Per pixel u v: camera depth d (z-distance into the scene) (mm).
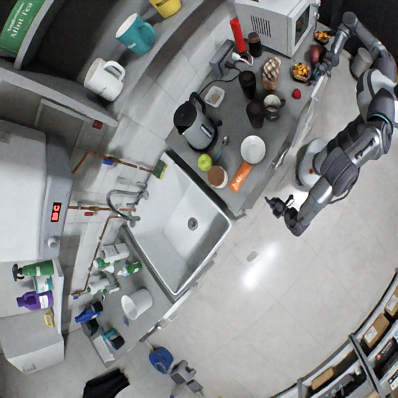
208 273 1713
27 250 283
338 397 495
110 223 987
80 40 297
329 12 432
